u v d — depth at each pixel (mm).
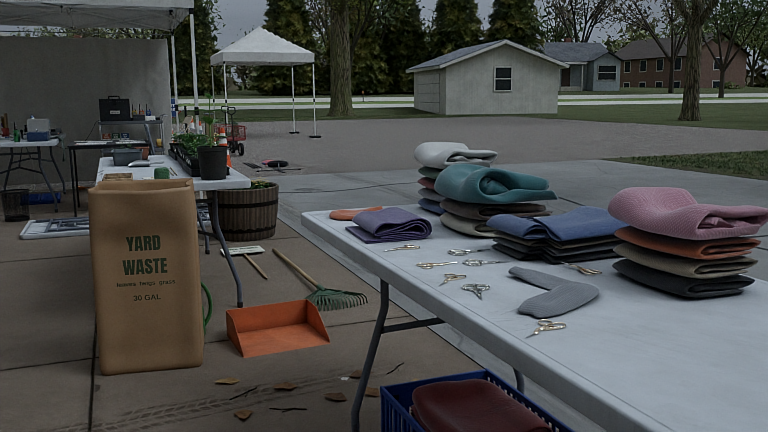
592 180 9384
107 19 8921
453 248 1987
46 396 2782
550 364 1134
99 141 7228
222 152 3625
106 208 2855
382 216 2209
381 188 8791
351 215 2490
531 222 1825
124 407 2677
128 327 2968
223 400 2730
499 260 1840
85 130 8971
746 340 1234
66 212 7197
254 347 3291
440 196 2518
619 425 971
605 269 1736
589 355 1171
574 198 7815
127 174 3706
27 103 8676
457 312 1423
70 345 3349
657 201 1625
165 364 3024
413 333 3471
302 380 2914
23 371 3037
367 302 3971
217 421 2555
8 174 8278
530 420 2006
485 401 2142
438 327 3556
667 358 1155
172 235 2955
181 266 2975
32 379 2950
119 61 8951
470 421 2044
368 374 2315
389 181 9484
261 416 2591
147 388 2849
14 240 5816
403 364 3075
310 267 4814
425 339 3385
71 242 5715
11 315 3818
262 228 5729
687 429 912
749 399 999
